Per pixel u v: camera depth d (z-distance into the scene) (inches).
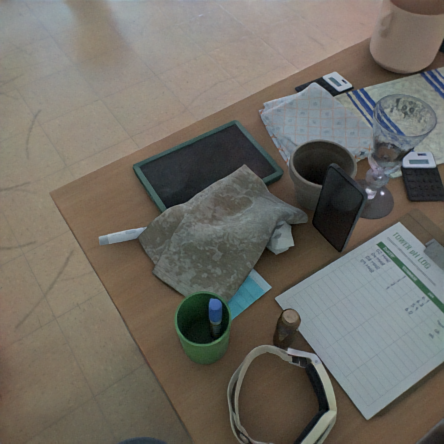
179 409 25.34
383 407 25.11
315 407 25.30
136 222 32.56
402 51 38.92
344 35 94.67
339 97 39.52
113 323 59.59
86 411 53.49
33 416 53.27
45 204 70.87
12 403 54.13
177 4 102.21
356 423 24.81
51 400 54.26
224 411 25.25
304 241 31.44
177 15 99.76
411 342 27.15
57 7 102.21
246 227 30.15
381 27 38.48
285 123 37.26
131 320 28.34
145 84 86.85
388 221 32.29
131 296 29.26
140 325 28.14
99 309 60.74
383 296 28.85
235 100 83.95
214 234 30.26
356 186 25.77
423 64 40.00
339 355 26.76
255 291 29.22
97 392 54.70
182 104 83.55
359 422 24.84
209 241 30.05
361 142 35.77
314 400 25.51
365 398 25.38
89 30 97.03
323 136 36.34
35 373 56.09
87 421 52.87
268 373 26.38
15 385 55.31
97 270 30.39
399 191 33.80
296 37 94.56
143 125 80.56
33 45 94.29
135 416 53.10
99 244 31.55
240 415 25.12
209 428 24.77
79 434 52.10
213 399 25.62
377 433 24.52
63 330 59.17
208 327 27.79
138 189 34.29
